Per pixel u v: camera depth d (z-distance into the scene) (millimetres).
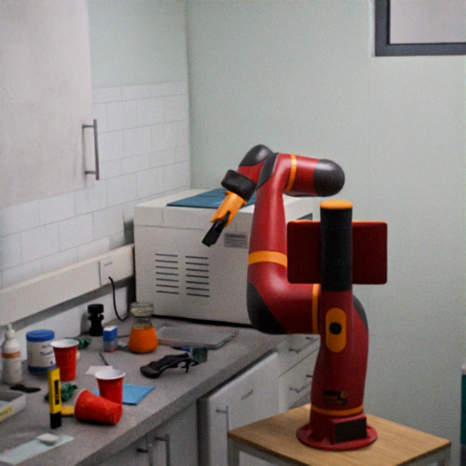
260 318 2728
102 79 3594
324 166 2911
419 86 3753
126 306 3809
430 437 2710
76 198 3479
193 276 3639
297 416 2882
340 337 2634
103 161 3615
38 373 3122
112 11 3626
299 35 3917
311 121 3954
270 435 2747
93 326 3521
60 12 2786
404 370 3959
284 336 3570
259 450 2693
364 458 2583
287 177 2885
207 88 4119
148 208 3673
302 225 2664
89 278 3497
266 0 3951
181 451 3019
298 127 3981
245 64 4032
